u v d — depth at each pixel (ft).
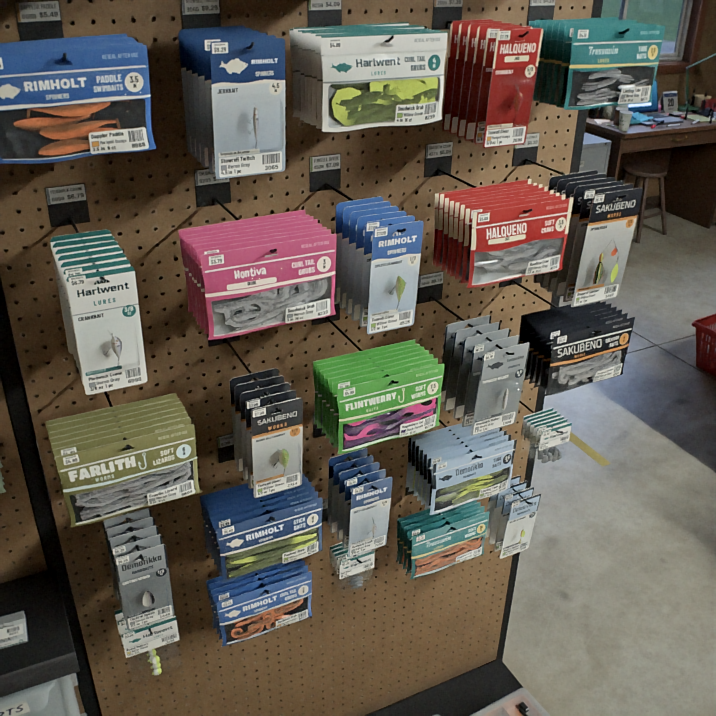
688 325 13.430
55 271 3.232
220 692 5.322
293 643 5.432
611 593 7.954
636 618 7.661
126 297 2.954
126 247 3.643
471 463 4.502
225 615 4.386
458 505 4.609
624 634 7.483
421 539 4.861
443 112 3.854
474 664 6.611
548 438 4.719
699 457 10.046
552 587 8.021
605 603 7.833
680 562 8.356
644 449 10.188
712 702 6.803
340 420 3.689
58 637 3.829
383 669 6.050
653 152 18.112
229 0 3.355
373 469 4.387
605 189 3.898
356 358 3.873
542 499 9.266
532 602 7.838
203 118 3.135
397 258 3.442
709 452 10.146
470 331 4.181
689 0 17.029
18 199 3.330
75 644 4.587
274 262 3.160
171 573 4.650
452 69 3.751
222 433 4.364
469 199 3.696
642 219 16.769
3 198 3.300
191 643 4.986
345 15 3.616
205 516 4.099
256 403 3.529
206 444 4.348
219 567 4.063
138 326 3.040
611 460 9.966
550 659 7.217
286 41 3.548
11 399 3.737
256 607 4.461
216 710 5.388
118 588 3.877
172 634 4.272
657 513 9.065
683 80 17.679
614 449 10.179
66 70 2.648
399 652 6.043
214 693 5.299
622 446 10.240
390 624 5.831
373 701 6.186
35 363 3.692
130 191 3.535
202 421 4.268
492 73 3.430
